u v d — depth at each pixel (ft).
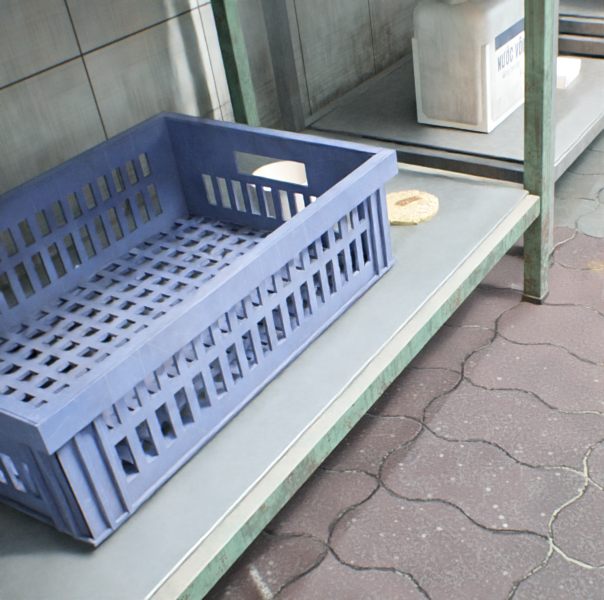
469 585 2.992
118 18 4.129
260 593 3.023
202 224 3.843
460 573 3.037
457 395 3.831
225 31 4.396
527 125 3.842
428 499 3.334
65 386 2.957
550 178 4.436
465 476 3.421
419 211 3.844
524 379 3.892
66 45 3.912
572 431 3.592
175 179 3.830
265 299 2.801
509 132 4.835
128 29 4.197
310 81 5.577
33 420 2.072
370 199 3.202
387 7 6.167
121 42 4.178
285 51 4.806
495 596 2.948
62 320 3.377
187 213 3.941
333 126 5.078
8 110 3.734
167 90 4.513
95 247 3.522
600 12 6.593
